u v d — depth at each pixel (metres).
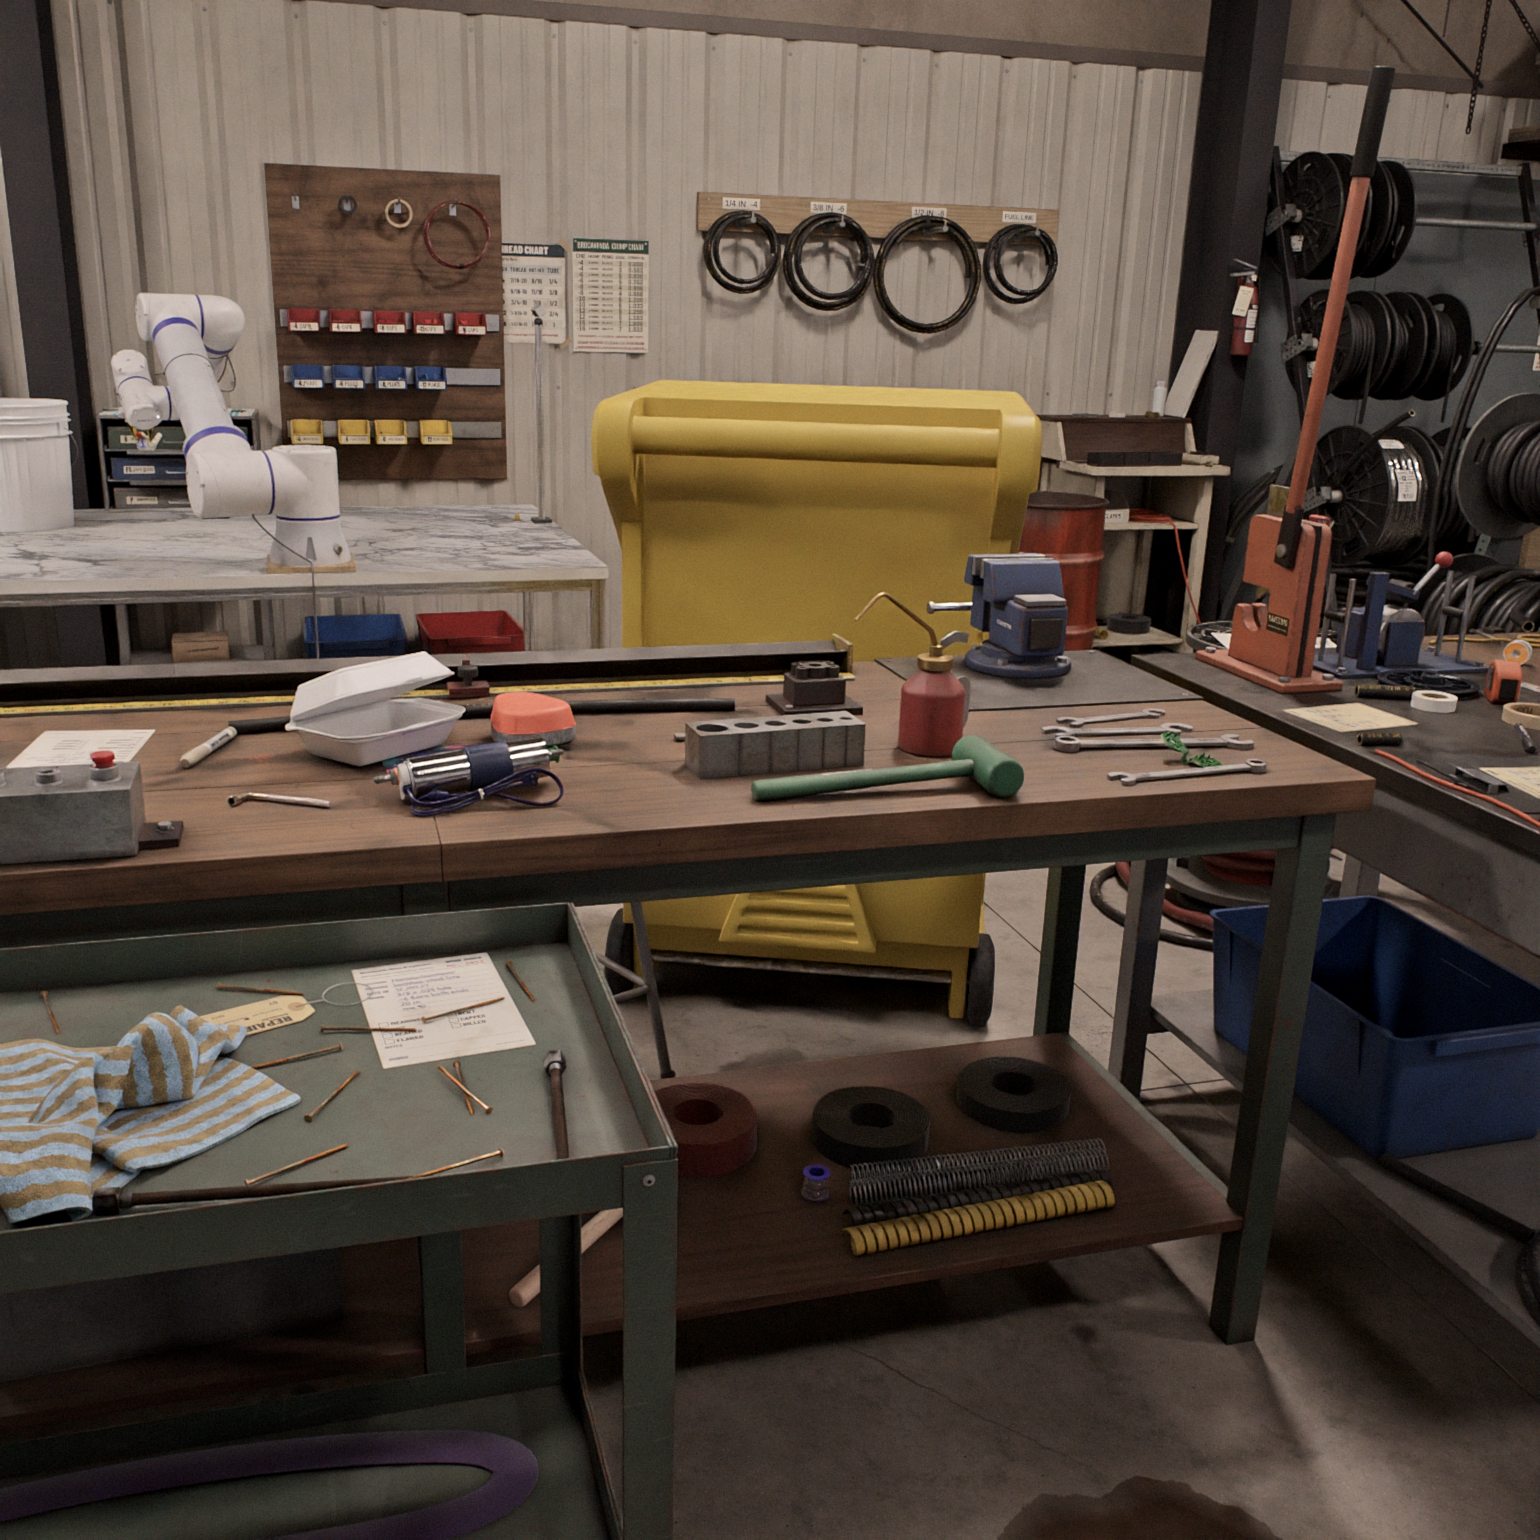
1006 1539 1.838
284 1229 1.060
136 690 2.112
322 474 3.678
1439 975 2.627
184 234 5.263
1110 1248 2.081
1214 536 6.388
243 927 1.599
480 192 5.469
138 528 4.331
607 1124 1.242
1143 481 6.508
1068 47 5.930
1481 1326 2.255
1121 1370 2.140
